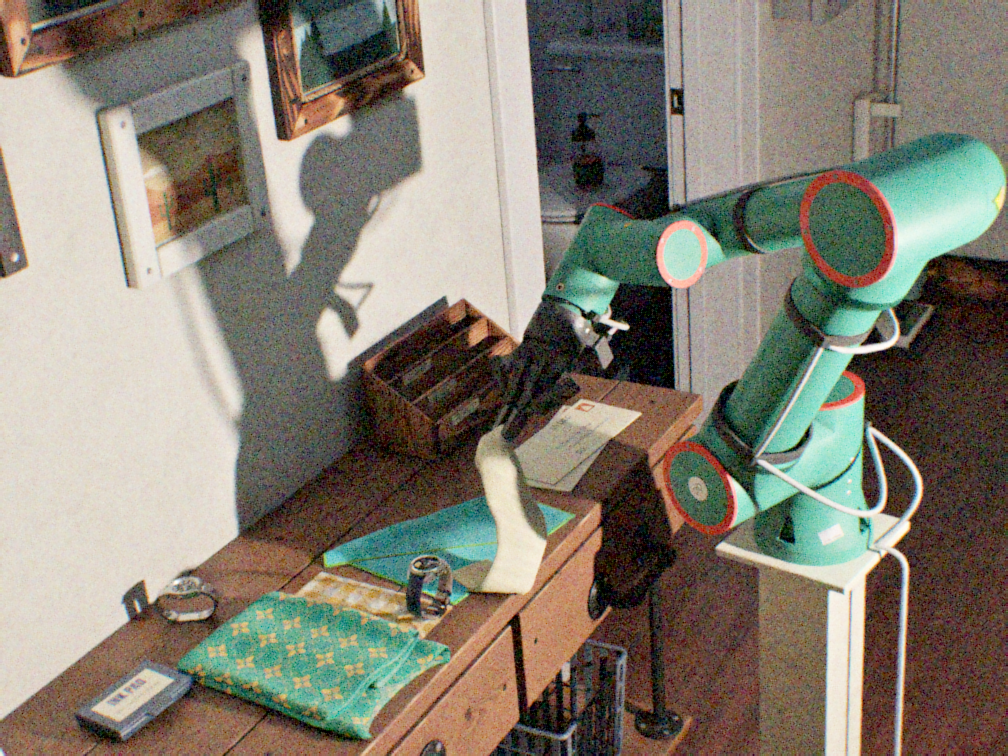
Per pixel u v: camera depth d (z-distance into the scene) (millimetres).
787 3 3459
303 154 2057
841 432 1820
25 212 1648
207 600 1922
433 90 2311
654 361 4230
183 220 1856
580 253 1885
